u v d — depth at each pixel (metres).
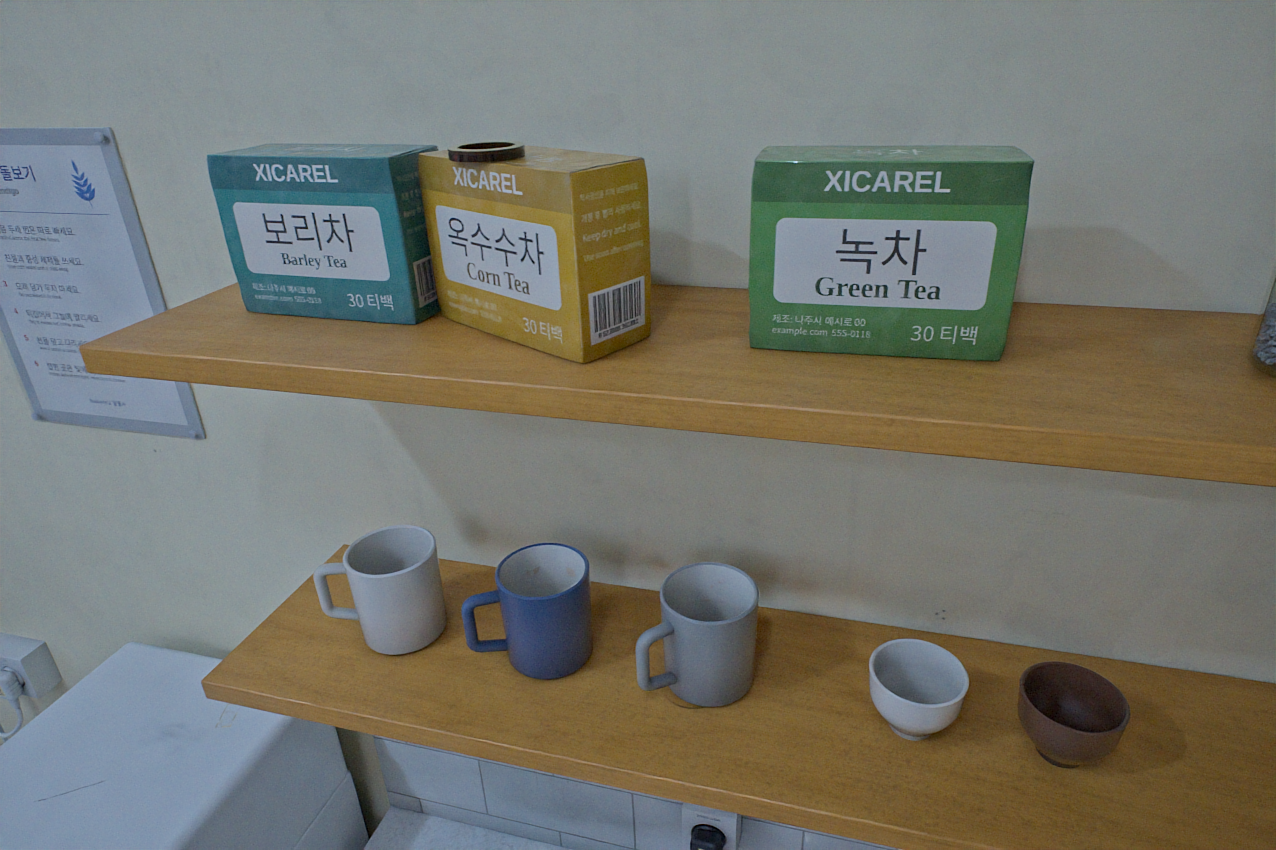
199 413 0.887
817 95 0.581
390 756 1.048
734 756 0.627
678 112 0.612
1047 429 0.416
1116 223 0.565
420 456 0.828
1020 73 0.541
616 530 0.801
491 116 0.653
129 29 0.707
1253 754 0.613
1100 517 0.661
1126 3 0.510
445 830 1.061
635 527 0.793
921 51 0.551
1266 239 0.545
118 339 0.589
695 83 0.600
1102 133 0.544
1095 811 0.574
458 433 0.802
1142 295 0.580
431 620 0.743
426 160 0.551
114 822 0.800
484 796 1.031
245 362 0.543
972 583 0.719
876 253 0.484
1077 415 0.428
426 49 0.643
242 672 0.728
